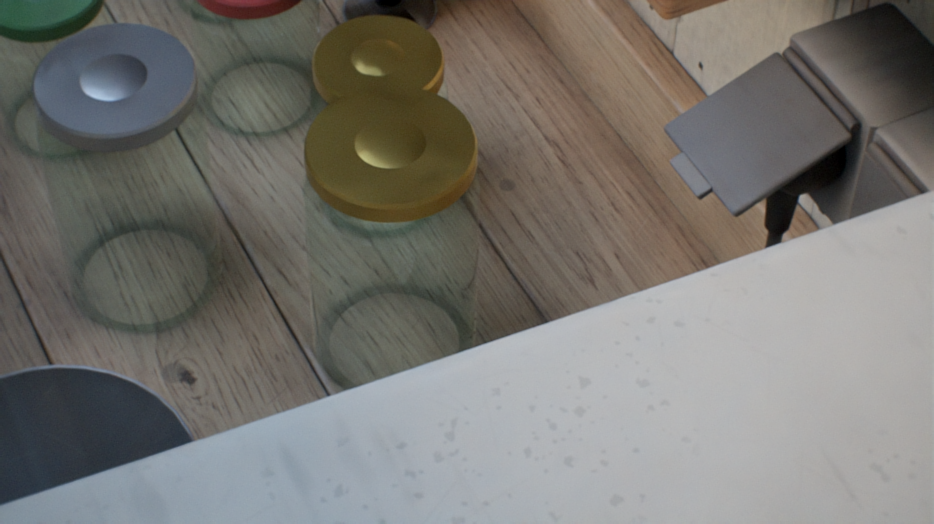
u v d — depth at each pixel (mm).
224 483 539
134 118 897
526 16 1165
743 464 547
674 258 1040
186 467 542
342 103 906
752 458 548
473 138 892
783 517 534
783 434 554
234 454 546
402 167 878
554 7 1122
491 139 1098
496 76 1134
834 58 815
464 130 895
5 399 893
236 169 1079
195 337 997
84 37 934
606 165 1086
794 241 607
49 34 1011
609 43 1070
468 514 534
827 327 581
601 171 1083
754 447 551
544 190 1072
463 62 1141
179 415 873
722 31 996
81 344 992
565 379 566
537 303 1018
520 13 1172
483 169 1082
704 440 552
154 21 1162
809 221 965
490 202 1065
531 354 572
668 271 1034
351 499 536
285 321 1012
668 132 822
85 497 534
